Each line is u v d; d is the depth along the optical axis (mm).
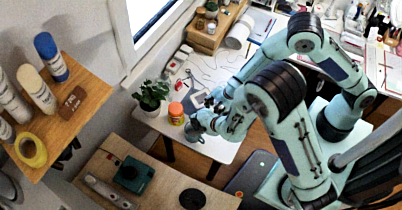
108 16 754
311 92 2079
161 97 1000
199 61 1403
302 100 468
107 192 677
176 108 1025
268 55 721
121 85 937
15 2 403
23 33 443
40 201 293
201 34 1358
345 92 817
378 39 1739
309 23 644
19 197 250
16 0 404
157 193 728
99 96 503
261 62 755
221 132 712
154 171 778
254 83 436
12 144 327
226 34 1595
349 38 1679
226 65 1403
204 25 1402
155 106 1019
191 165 1544
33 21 467
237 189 1227
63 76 498
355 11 1792
